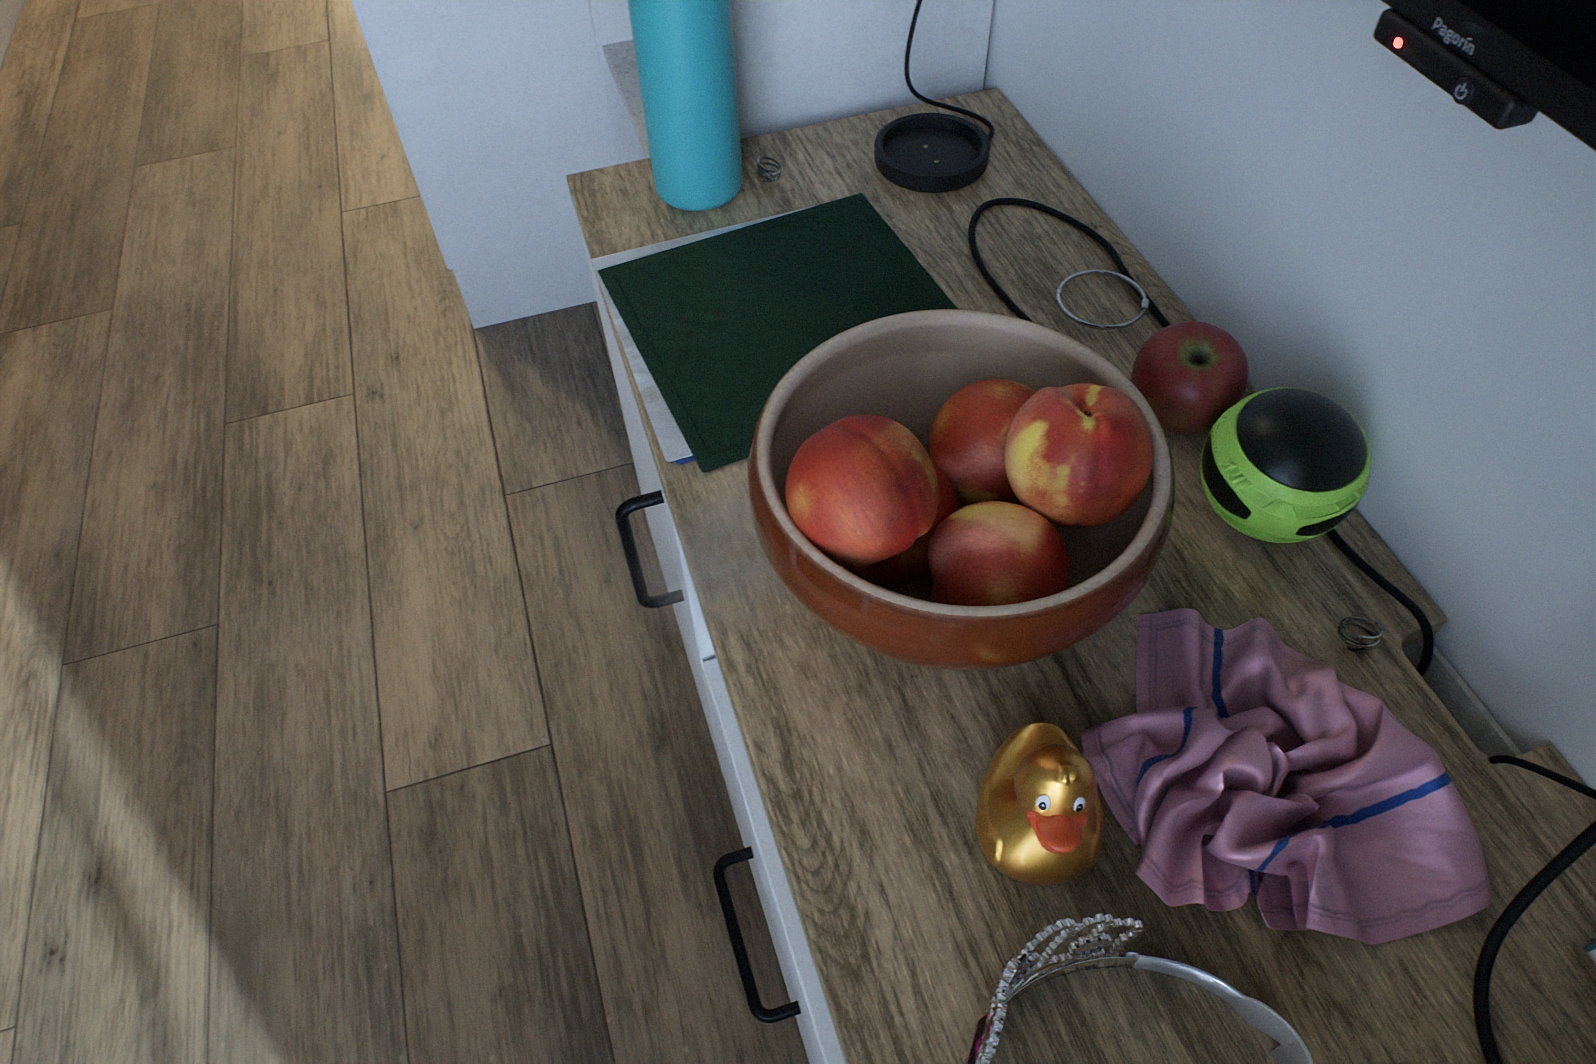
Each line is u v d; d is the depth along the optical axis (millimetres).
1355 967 463
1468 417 527
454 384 1603
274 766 1215
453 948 1081
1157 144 724
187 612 1354
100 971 1075
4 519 1462
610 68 1319
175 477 1502
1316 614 578
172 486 1491
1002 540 491
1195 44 656
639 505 733
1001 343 589
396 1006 1047
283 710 1260
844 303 747
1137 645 568
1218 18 629
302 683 1283
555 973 1063
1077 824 445
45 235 1881
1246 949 470
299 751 1226
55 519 1459
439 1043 1024
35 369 1656
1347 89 547
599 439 1522
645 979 1057
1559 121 322
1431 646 569
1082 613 466
